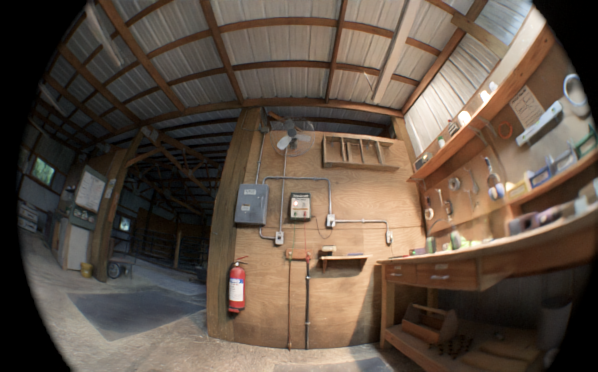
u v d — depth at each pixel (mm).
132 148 1982
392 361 854
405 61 1485
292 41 1398
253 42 1364
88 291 683
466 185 1058
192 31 1016
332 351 1169
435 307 1206
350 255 1452
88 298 580
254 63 1637
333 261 1545
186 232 8558
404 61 1487
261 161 1896
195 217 8991
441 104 1448
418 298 1402
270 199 1738
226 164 1867
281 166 1882
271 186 1790
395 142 2111
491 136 755
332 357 1062
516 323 381
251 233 1604
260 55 1559
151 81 1470
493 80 585
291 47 1480
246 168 1857
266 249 1557
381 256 1572
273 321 1308
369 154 2002
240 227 1618
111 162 1766
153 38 867
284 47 1475
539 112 290
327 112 2768
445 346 591
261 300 1377
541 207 366
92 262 1160
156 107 2029
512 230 385
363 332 1285
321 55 1594
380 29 1120
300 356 1089
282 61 1651
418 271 880
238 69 1690
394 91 2037
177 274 4124
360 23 1108
